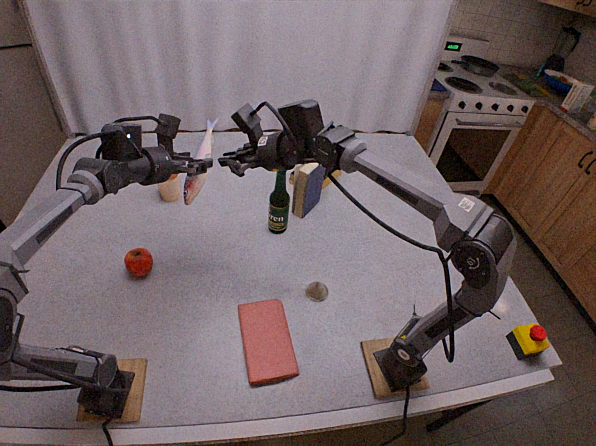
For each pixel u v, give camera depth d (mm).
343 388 673
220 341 724
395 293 858
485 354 749
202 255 891
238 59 1176
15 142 1361
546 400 1439
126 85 1165
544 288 1949
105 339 695
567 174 1806
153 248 891
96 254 856
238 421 611
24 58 1125
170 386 642
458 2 1066
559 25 2113
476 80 1906
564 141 1803
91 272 814
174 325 739
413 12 1111
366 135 1439
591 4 1713
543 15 2044
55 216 388
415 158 1344
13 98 1222
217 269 863
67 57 1044
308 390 665
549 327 1743
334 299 830
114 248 877
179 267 855
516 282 1967
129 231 926
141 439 567
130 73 1132
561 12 2039
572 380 1515
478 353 750
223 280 840
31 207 955
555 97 1929
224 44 1118
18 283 318
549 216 1952
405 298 849
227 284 833
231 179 1135
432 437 1312
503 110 1814
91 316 729
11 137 1339
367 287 865
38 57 1000
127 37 1042
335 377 689
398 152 1364
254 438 625
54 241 871
